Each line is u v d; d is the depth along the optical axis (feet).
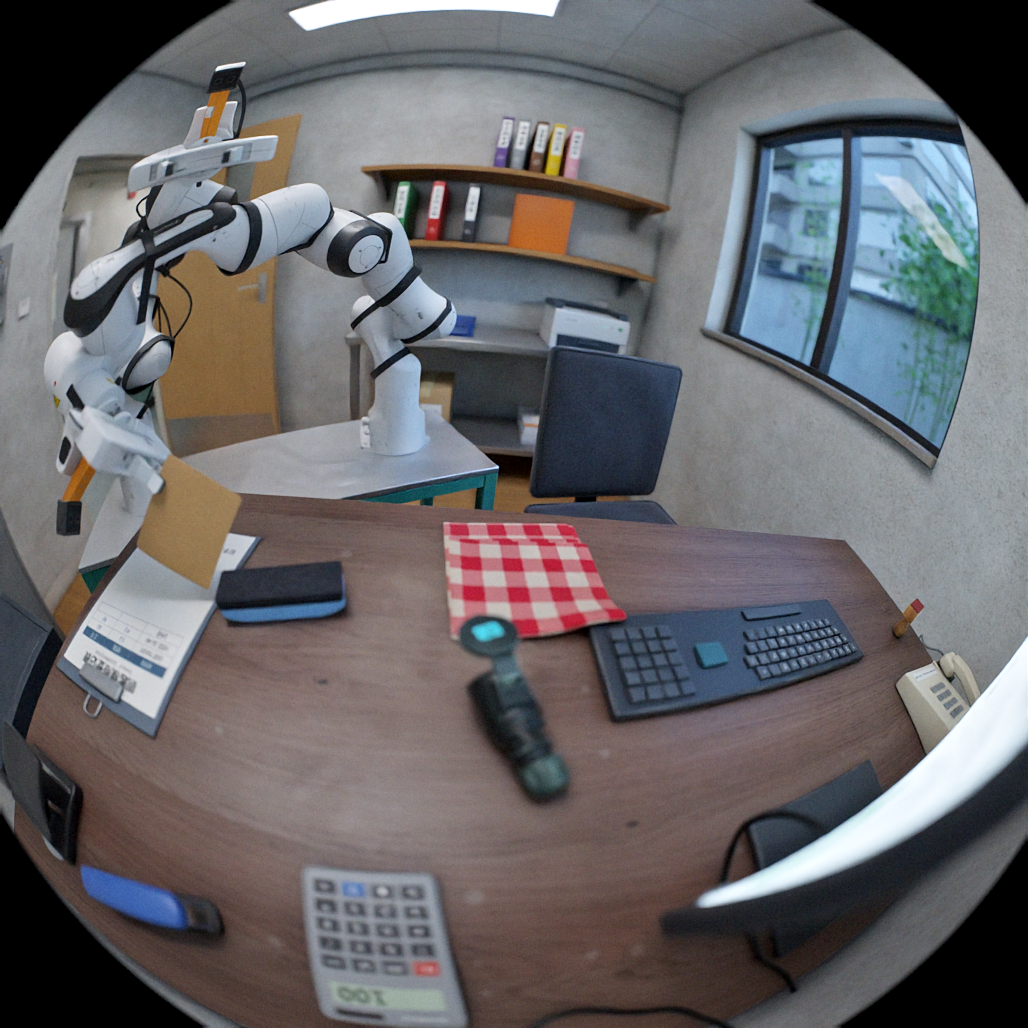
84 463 0.797
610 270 5.392
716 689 1.205
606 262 6.111
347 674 1.120
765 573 1.885
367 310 2.508
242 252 1.116
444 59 3.174
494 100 3.970
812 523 2.978
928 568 1.656
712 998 0.302
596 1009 0.335
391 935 0.471
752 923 0.223
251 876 0.503
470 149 4.626
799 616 1.559
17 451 1.624
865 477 2.342
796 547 2.163
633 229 5.643
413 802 0.833
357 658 1.178
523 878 0.695
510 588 1.540
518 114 4.207
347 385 7.059
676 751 1.046
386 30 1.977
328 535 1.636
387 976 0.365
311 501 1.815
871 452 2.264
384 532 1.718
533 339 6.174
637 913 0.606
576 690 1.217
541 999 0.379
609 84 3.710
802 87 1.285
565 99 3.996
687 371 5.326
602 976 0.440
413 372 2.870
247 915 0.395
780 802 0.857
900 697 1.170
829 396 2.707
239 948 0.288
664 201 5.335
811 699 1.212
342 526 1.702
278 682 1.026
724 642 1.393
